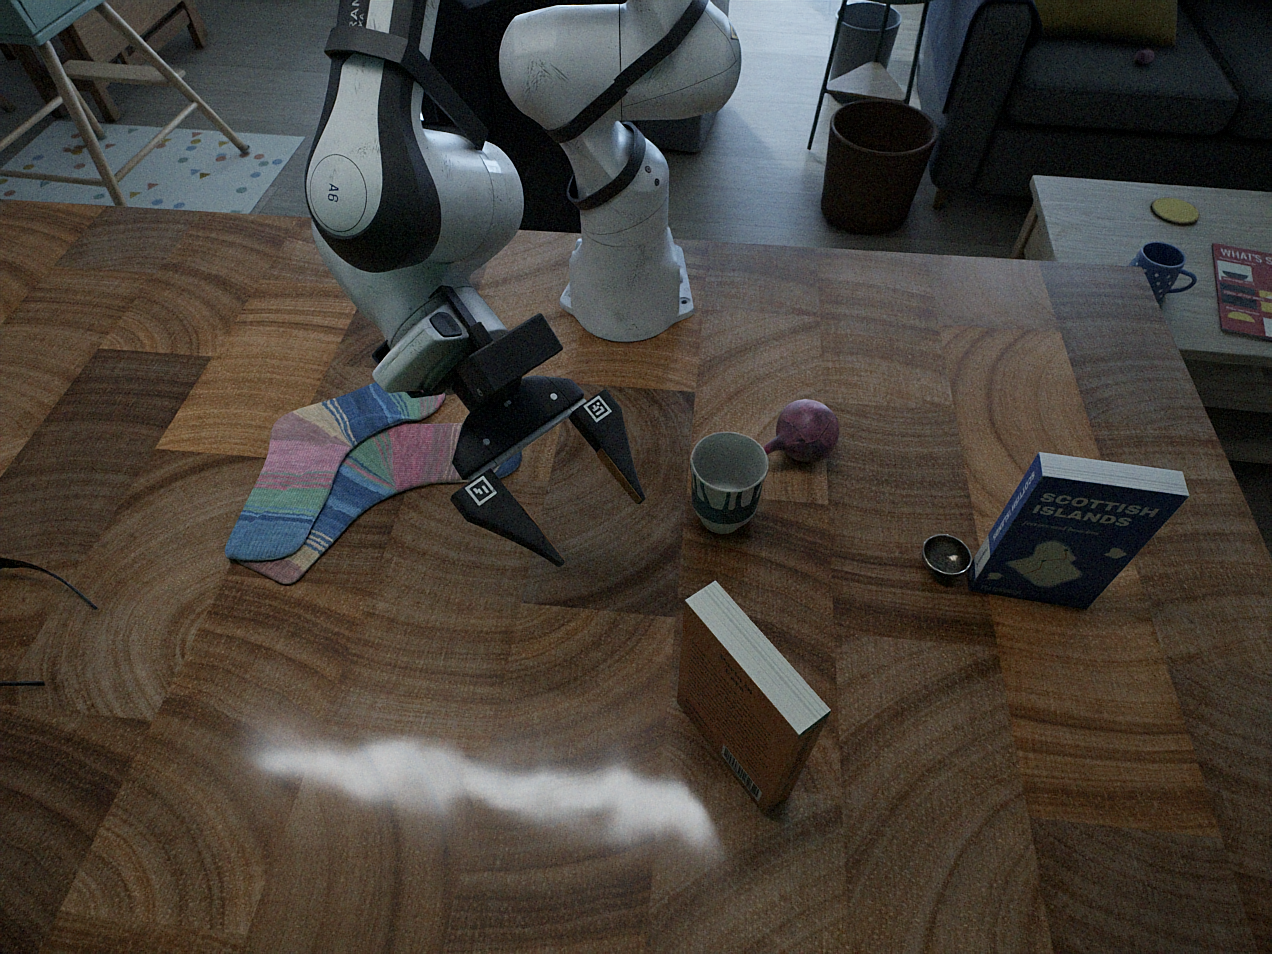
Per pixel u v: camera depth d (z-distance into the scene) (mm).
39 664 791
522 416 657
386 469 931
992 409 990
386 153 513
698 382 1023
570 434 971
